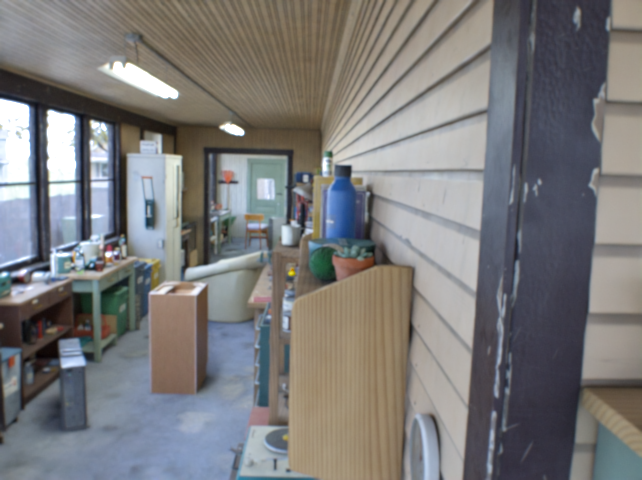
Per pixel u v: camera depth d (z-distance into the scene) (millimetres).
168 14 2824
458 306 726
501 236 557
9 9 2771
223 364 5298
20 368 4085
